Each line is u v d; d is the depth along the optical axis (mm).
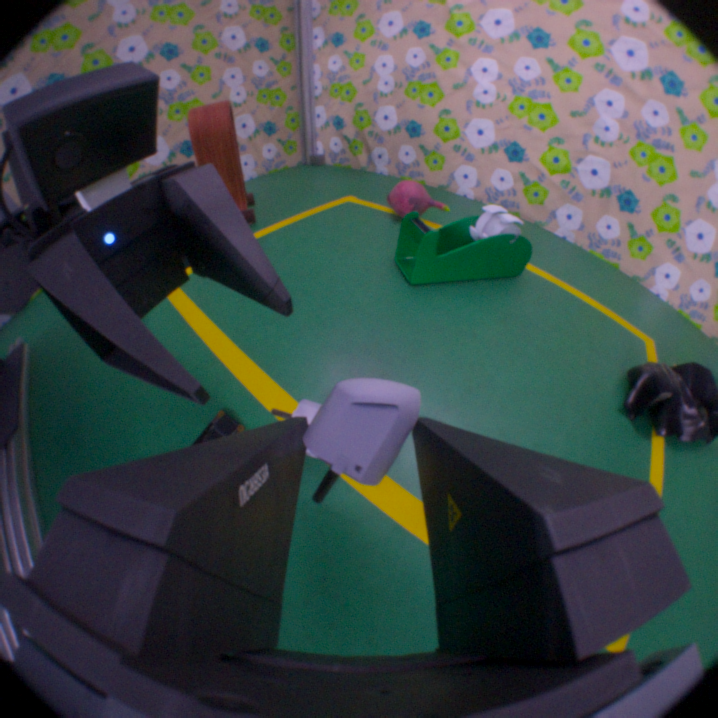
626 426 196
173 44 267
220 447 59
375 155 650
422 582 134
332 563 142
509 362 247
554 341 268
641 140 235
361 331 268
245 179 668
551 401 218
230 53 373
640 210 318
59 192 60
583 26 152
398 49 388
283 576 67
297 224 431
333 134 673
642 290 378
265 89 513
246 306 291
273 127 618
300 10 358
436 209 498
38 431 171
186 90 375
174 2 184
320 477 179
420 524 159
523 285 335
